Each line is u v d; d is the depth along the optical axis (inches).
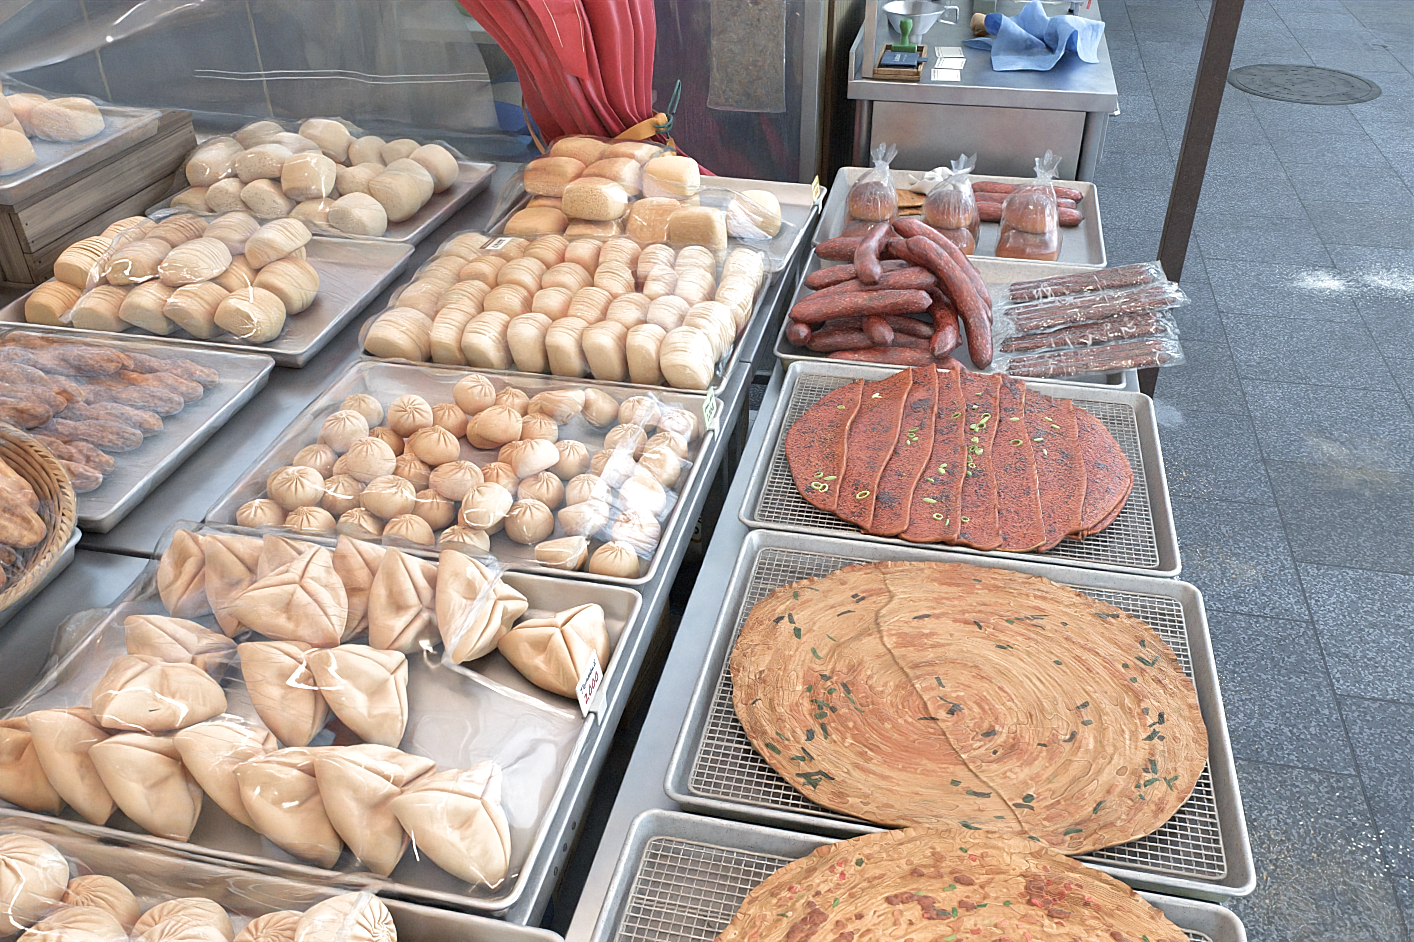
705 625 52.94
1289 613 91.61
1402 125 190.40
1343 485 106.00
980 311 71.59
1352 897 70.26
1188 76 215.15
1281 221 157.46
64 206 79.45
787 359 70.96
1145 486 59.67
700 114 147.76
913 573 53.50
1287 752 79.79
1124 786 43.07
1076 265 81.41
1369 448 111.02
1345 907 69.70
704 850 42.21
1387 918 69.05
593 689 43.84
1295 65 219.85
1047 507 57.43
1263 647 88.44
